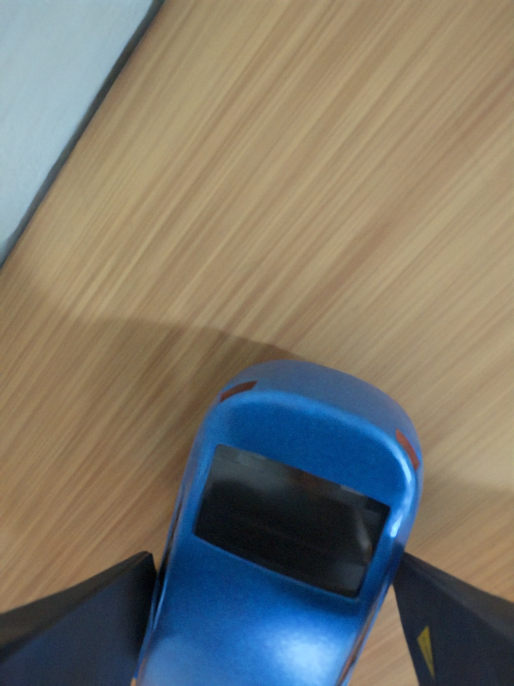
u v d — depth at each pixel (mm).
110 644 98
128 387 153
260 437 106
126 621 108
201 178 133
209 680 110
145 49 128
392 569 107
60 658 77
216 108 128
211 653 108
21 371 161
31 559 180
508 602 83
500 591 140
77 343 154
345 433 102
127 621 108
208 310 141
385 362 132
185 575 106
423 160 119
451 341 127
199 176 133
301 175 127
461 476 135
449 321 126
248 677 107
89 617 88
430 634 102
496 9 108
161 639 111
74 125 141
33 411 164
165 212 137
